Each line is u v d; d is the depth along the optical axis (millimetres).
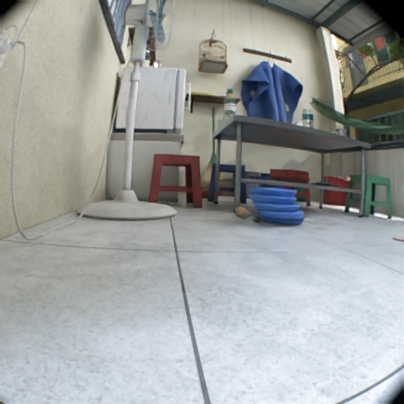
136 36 868
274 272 377
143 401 121
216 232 689
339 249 518
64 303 237
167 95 1577
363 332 181
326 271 373
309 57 2608
